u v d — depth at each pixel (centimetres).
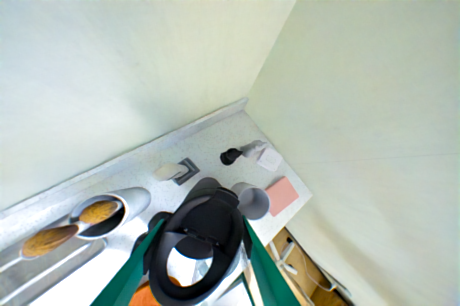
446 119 12.5
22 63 7.7
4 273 20.9
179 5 9.6
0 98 8.5
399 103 14.2
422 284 28.5
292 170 40.2
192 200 10.0
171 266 26.9
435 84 11.7
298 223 73.7
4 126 10.0
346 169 25.1
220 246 10.4
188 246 10.4
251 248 8.8
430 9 9.9
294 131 29.7
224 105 32.3
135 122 18.5
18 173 14.7
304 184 40.2
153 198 28.8
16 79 8.2
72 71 9.4
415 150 15.6
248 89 32.0
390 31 11.8
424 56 11.3
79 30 7.9
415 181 17.6
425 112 13.2
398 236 25.4
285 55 20.5
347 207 31.9
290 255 111.1
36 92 9.3
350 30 13.7
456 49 10.1
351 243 41.3
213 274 8.8
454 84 11.0
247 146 31.9
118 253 25.2
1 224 19.7
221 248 10.1
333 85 18.0
